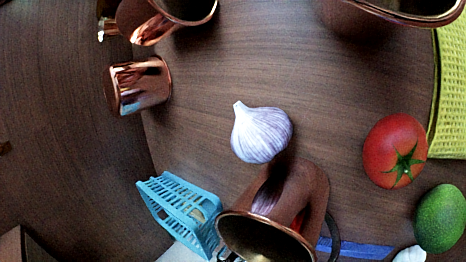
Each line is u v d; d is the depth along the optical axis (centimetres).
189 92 21.5
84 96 21.7
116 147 29.8
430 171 6.7
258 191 11.6
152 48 23.3
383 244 10.9
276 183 11.8
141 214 37.7
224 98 18.4
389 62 7.8
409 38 5.8
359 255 13.2
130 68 17.9
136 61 19.3
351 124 11.5
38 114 13.7
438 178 5.9
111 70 16.0
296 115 14.3
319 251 17.8
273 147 11.4
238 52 15.4
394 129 6.6
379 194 10.9
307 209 9.6
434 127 5.6
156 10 9.3
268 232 15.2
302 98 13.4
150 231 41.1
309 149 14.6
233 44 15.3
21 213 8.2
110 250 27.9
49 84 14.8
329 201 14.8
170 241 50.0
